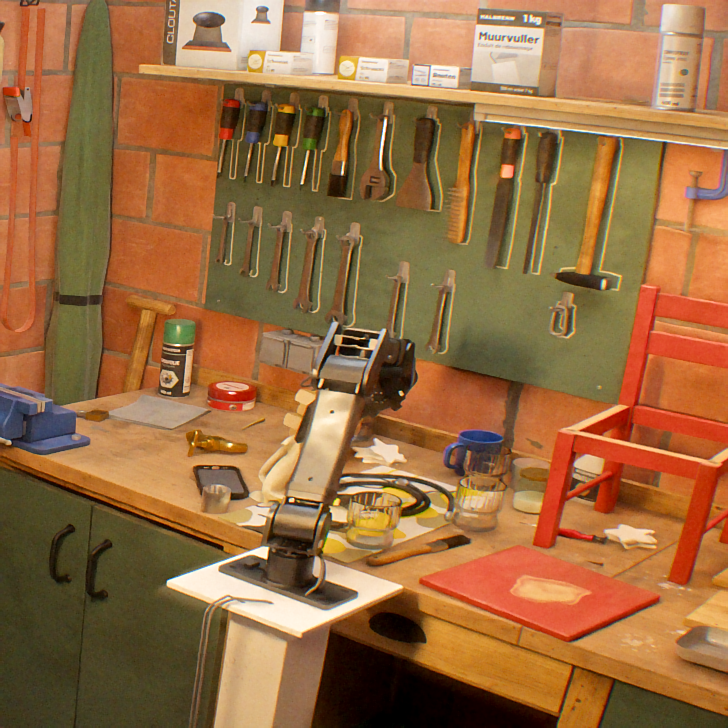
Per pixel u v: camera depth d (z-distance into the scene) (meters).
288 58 2.440
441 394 2.572
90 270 3.119
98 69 3.028
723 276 2.121
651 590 1.906
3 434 2.470
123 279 3.158
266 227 2.797
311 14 2.478
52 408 2.575
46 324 3.236
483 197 2.415
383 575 1.967
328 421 1.886
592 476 2.264
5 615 2.665
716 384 2.157
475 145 2.408
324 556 2.038
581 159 2.258
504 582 1.914
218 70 2.533
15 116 2.977
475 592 1.877
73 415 2.570
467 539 2.095
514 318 2.407
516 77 2.112
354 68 2.340
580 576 1.935
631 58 2.177
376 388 2.148
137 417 2.732
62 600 2.526
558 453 2.038
